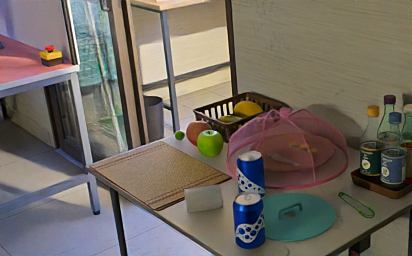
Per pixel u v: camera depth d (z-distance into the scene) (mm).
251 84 2100
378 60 1659
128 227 2837
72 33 2618
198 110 1968
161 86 4348
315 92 1878
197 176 1668
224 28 4598
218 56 4628
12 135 3886
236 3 2030
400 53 1598
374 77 1687
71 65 2668
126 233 2791
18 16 2993
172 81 3702
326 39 1778
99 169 1726
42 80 2589
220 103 2021
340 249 1354
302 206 1502
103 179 1693
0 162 3525
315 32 1802
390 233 1821
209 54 4565
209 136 1756
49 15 2737
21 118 3965
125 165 1745
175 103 3759
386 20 1600
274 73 1994
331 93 1829
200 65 4535
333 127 1729
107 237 2765
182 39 4366
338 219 1454
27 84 2548
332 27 1747
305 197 1546
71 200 3089
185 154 1800
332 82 1812
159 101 3723
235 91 2173
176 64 4387
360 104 1756
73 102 2729
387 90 1667
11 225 2886
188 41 4406
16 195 3155
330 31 1757
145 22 4127
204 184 1625
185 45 4397
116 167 1734
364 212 1480
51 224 2883
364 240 1438
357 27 1679
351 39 1708
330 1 1723
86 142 2809
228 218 1474
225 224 1449
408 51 1578
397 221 1786
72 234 2797
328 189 1590
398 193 1514
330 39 1766
